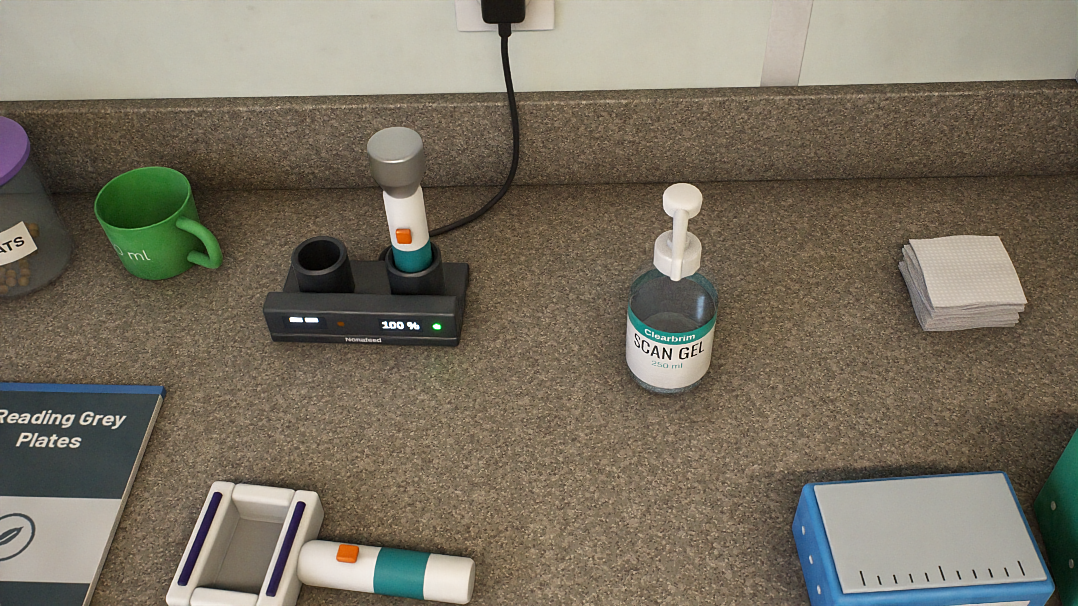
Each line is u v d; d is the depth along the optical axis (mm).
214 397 878
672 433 839
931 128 983
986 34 930
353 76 968
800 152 1005
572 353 897
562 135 992
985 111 968
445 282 940
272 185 1041
